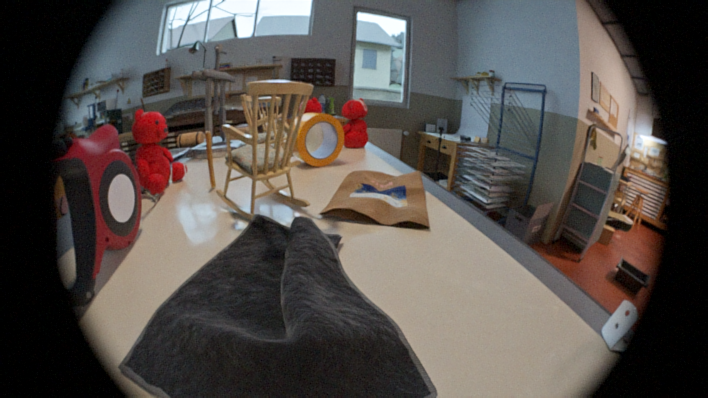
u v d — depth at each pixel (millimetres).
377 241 241
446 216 302
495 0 1820
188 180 380
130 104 1871
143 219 222
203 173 426
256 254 197
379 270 196
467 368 99
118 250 151
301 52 2403
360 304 149
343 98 2750
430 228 270
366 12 2413
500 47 2043
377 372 100
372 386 91
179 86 2084
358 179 396
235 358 86
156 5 1457
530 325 120
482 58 2397
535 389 69
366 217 288
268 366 85
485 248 227
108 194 125
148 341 80
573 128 1370
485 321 134
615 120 1633
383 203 312
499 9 1825
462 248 229
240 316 127
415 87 2917
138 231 194
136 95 1868
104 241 113
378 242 239
